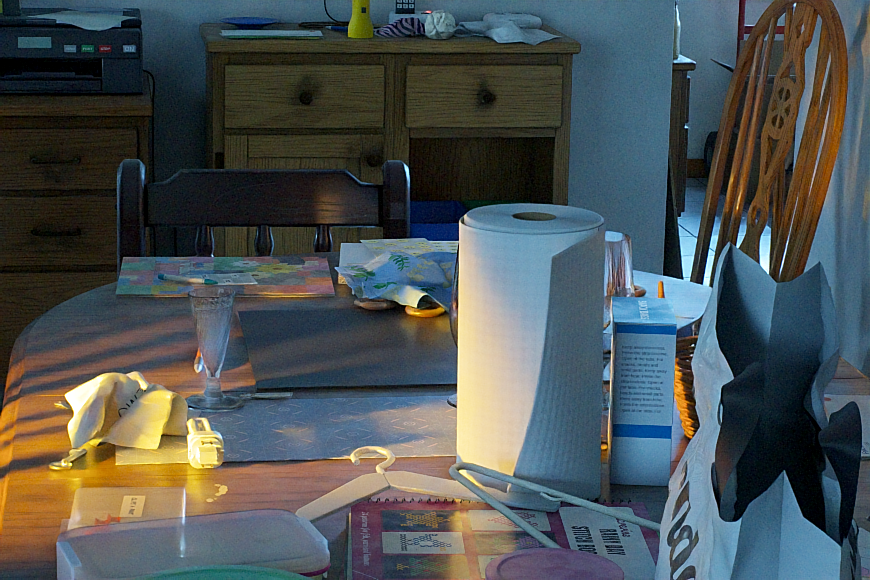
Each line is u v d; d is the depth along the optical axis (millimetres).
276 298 2918
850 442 1161
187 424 2241
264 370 2543
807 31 3693
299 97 5030
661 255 5709
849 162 3919
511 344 2033
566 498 1969
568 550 1792
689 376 2272
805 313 1362
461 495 2007
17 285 4840
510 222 2041
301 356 2609
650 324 2119
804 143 3649
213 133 5063
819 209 3560
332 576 1888
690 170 8267
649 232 5689
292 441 2273
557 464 2033
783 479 1194
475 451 2079
